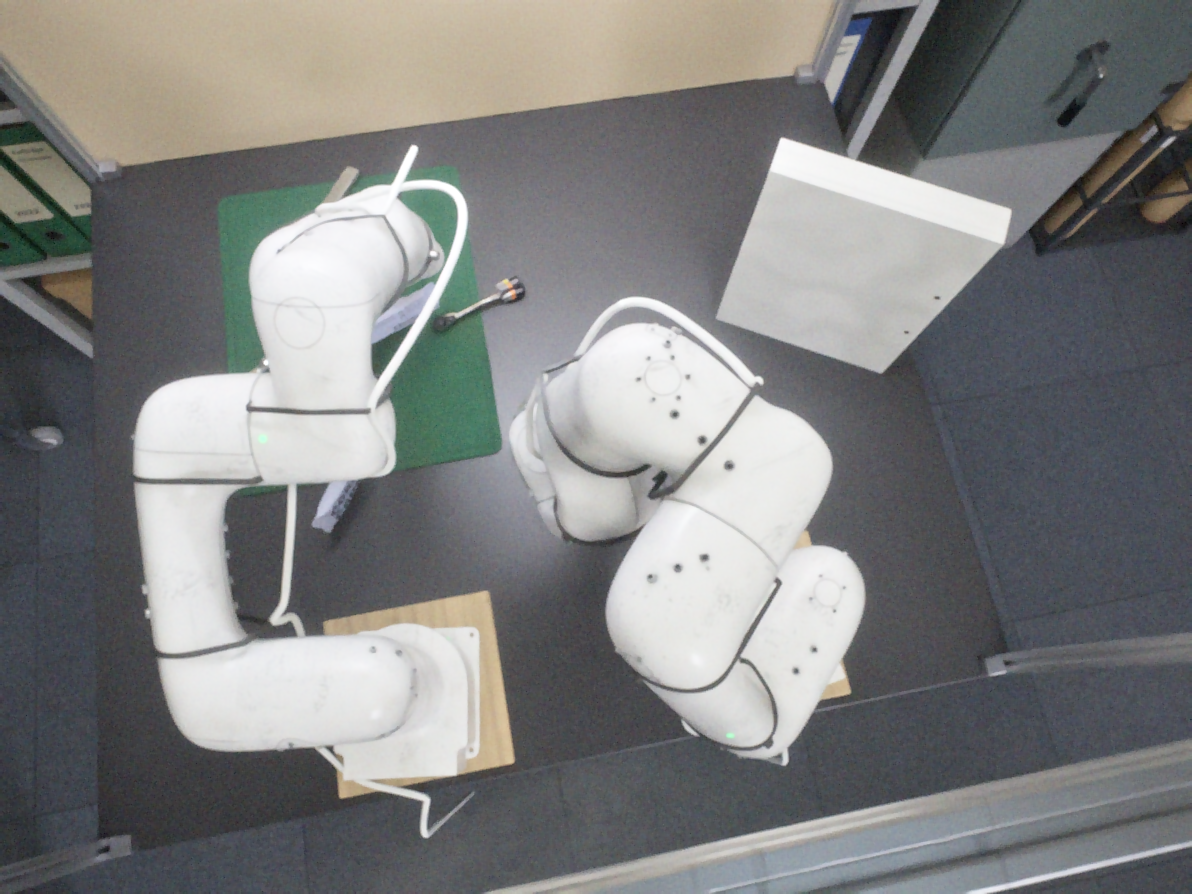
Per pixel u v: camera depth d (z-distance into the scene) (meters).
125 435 0.942
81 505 1.765
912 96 1.551
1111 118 1.538
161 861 1.568
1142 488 1.854
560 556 0.917
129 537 0.908
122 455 0.935
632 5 0.957
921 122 1.535
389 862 1.580
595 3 0.944
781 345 1.002
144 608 0.886
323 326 0.525
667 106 1.101
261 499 0.925
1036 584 1.781
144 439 0.550
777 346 1.002
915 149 1.588
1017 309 1.978
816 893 0.196
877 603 0.913
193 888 1.556
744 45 1.053
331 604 0.893
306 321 0.522
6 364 1.854
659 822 1.616
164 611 0.565
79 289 1.560
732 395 0.463
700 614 0.438
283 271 0.521
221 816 0.828
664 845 1.604
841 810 1.633
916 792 1.648
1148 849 0.199
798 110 1.106
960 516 0.945
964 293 1.986
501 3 0.919
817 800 1.637
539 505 0.688
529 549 0.918
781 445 0.464
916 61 1.516
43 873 0.702
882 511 0.944
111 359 0.969
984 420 1.890
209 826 0.825
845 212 0.744
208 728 0.581
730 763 1.653
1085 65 1.369
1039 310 1.979
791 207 0.764
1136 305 1.992
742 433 0.458
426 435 0.950
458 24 0.935
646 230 1.044
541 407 0.589
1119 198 2.053
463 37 0.954
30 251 1.402
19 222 1.333
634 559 0.462
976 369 1.928
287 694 0.583
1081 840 0.199
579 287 1.017
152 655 0.872
